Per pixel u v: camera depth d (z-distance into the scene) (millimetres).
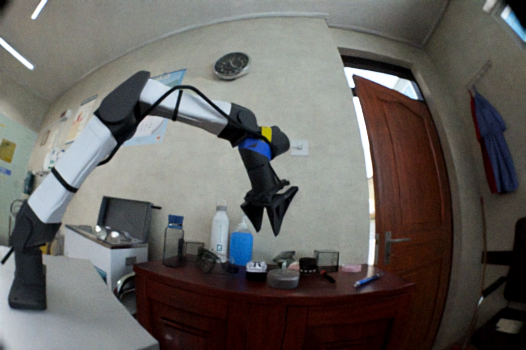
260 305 357
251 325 344
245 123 351
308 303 337
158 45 1343
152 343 143
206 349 335
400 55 1037
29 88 1265
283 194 375
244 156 372
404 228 698
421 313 564
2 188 687
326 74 928
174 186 867
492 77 346
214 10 1154
